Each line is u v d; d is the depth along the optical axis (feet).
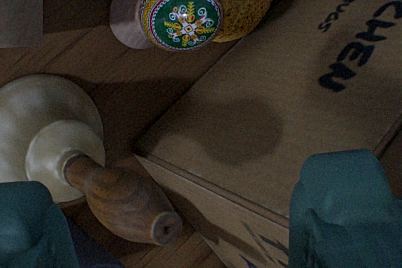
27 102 0.916
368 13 0.988
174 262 1.247
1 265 0.279
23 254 0.288
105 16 1.027
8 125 0.896
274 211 0.730
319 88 0.892
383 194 0.286
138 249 1.182
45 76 0.969
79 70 1.020
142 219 0.576
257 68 1.064
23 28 0.722
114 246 1.145
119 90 1.078
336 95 0.850
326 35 1.013
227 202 0.837
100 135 1.043
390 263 0.257
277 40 1.109
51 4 0.961
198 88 1.140
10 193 0.302
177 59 1.139
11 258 0.285
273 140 0.854
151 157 1.040
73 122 0.854
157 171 1.065
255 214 0.770
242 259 1.105
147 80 1.109
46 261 0.298
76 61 1.013
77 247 0.876
